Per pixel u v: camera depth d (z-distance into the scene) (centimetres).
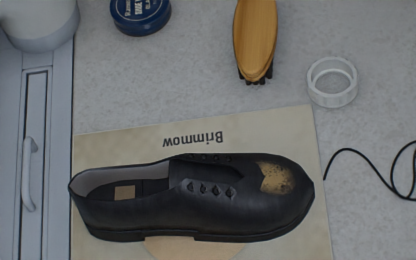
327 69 117.2
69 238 110.4
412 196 106.8
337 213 107.1
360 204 107.3
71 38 126.0
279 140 112.8
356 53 118.3
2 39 127.7
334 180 109.4
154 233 106.8
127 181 110.0
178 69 120.8
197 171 103.5
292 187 104.5
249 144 113.1
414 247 103.5
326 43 119.7
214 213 102.9
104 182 109.9
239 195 102.8
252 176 104.1
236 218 103.2
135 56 122.9
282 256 104.9
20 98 122.1
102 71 122.4
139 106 118.7
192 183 101.8
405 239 104.2
